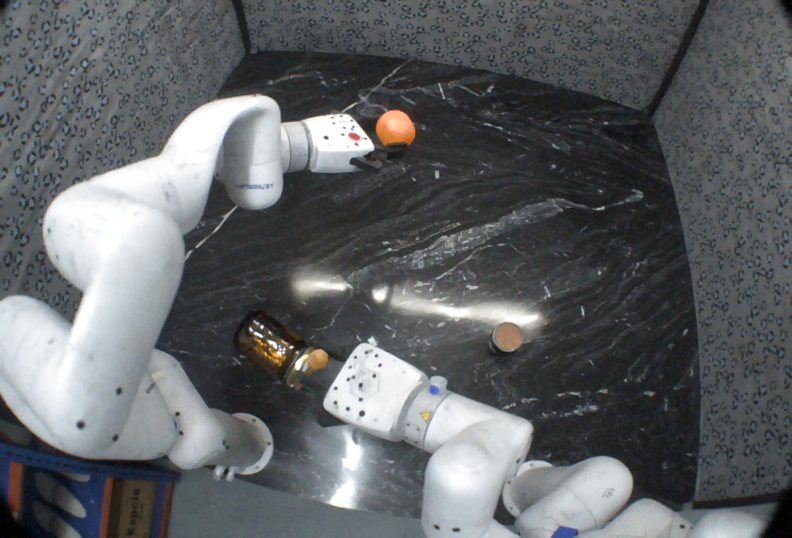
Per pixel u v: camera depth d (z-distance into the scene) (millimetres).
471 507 319
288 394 783
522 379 805
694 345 830
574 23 1028
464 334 851
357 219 977
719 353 738
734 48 690
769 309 580
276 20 1195
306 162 601
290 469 711
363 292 892
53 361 200
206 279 896
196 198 364
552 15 1024
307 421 759
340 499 687
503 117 1156
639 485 679
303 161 597
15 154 474
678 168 1038
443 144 1095
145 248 245
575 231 976
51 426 184
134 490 1072
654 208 1022
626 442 730
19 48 404
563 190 1035
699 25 845
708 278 843
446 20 1127
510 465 354
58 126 576
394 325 858
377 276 910
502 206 1004
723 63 755
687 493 653
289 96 1183
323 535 1276
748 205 690
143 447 350
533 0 999
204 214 979
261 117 457
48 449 840
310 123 625
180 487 1318
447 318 867
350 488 699
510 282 908
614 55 1083
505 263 930
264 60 1280
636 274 922
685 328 852
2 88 395
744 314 667
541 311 876
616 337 846
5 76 393
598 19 988
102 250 223
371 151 656
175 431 415
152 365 485
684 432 727
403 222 976
